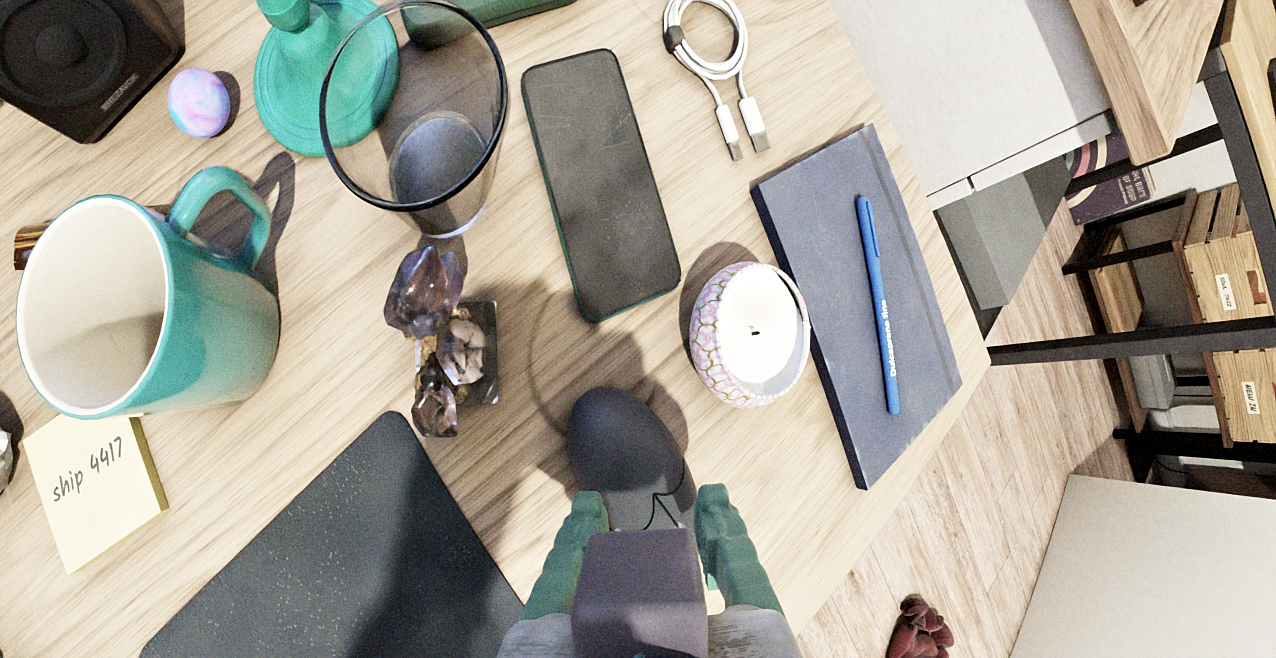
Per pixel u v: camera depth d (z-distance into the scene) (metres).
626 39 0.317
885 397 0.332
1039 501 1.424
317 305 0.247
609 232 0.291
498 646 0.254
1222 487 1.402
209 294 0.172
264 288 0.226
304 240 0.248
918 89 0.469
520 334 0.279
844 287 0.330
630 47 0.317
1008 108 0.387
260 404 0.232
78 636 0.185
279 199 0.245
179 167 0.227
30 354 0.128
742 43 0.329
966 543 1.297
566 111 0.291
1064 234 1.614
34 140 0.199
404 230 0.265
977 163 0.445
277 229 0.243
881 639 1.176
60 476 0.186
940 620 1.172
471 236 0.276
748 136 0.335
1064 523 1.407
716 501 0.213
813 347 0.326
